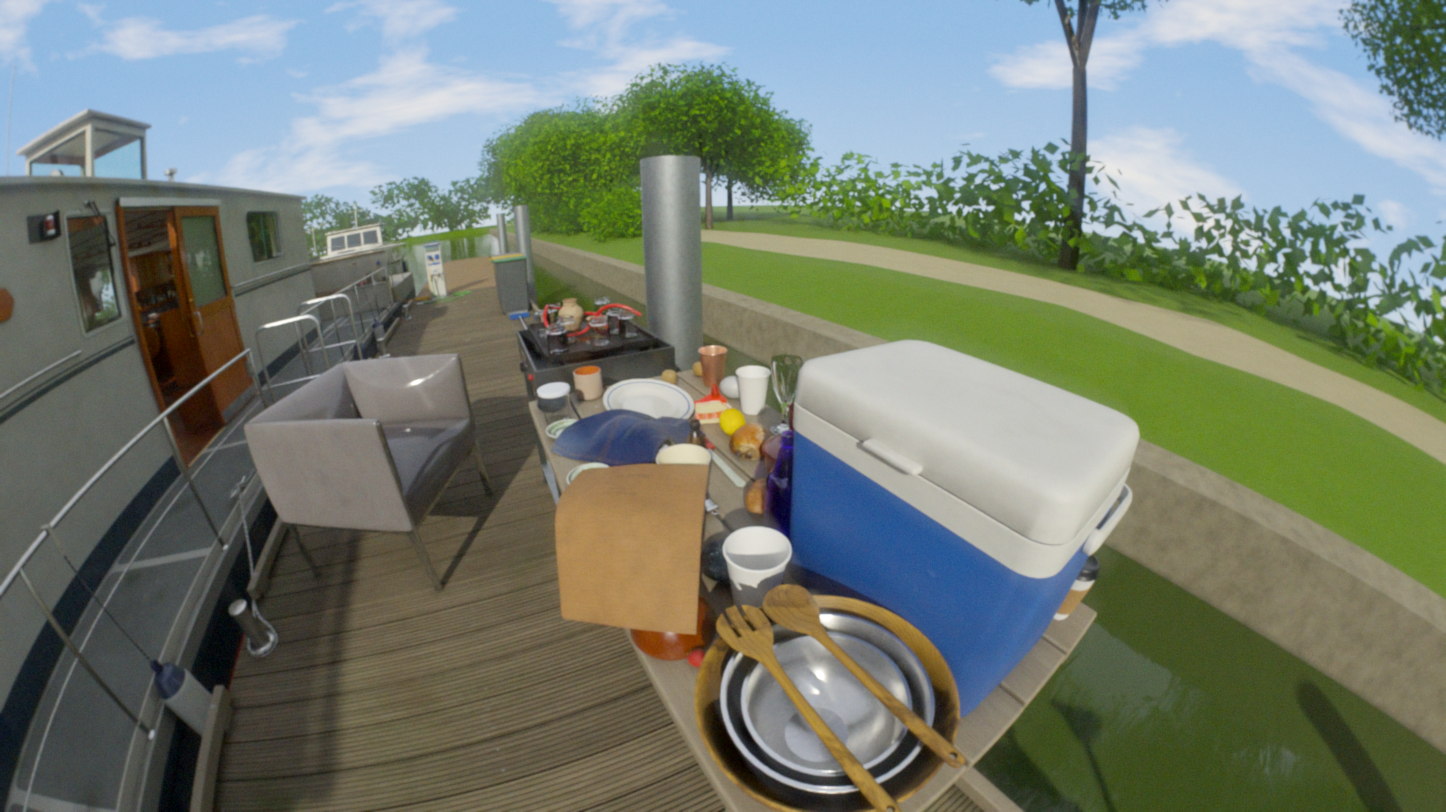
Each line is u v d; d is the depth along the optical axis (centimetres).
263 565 130.7
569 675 120.5
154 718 55.0
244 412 288.2
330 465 121.2
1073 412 41.4
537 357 185.1
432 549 167.7
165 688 62.5
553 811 80.2
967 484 36.4
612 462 96.8
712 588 65.2
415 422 172.0
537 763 92.2
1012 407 43.0
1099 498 32.2
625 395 130.4
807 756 39.2
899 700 35.4
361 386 167.5
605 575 57.6
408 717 97.5
